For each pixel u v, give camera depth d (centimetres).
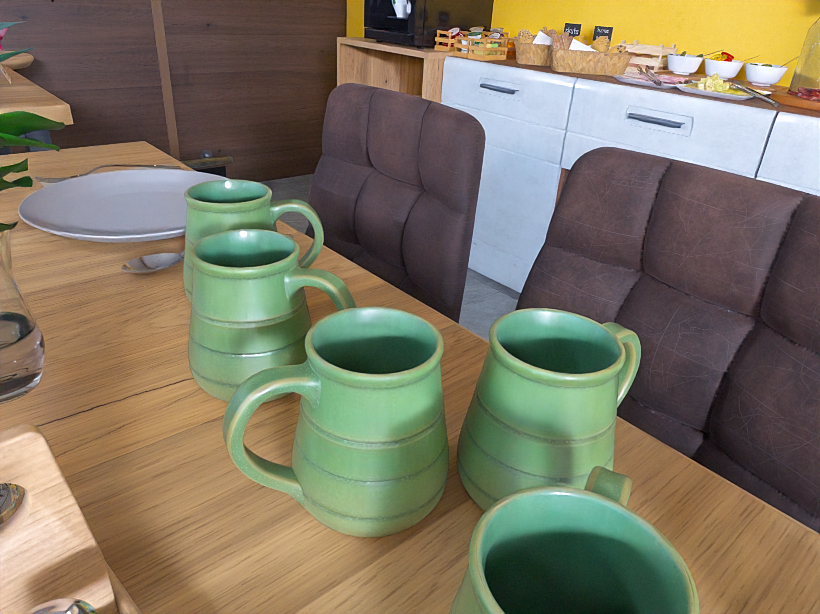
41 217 71.6
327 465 32.3
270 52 319.1
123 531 34.0
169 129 299.9
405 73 289.7
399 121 92.0
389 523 33.2
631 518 22.6
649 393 67.9
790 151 147.8
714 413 63.3
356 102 99.9
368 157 103.4
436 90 231.4
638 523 22.4
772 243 57.0
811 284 53.8
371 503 32.4
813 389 54.9
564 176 202.8
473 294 232.2
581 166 70.1
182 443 40.7
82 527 24.1
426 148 88.2
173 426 42.1
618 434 44.1
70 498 23.2
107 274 62.6
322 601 30.8
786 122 147.0
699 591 32.7
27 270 62.3
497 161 220.1
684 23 204.5
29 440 21.2
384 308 36.1
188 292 55.4
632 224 67.3
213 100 309.4
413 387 30.9
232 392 43.2
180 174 87.9
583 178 70.1
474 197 85.7
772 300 57.8
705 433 67.5
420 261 91.5
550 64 213.5
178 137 305.2
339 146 105.5
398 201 96.5
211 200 57.0
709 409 64.2
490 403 33.9
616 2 220.4
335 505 32.8
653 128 172.9
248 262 47.3
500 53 225.1
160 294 59.3
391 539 34.6
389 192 97.7
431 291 91.3
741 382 60.0
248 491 37.2
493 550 23.3
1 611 22.8
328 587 31.6
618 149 68.5
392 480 32.2
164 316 55.6
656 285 68.3
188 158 312.7
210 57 300.0
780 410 56.9
